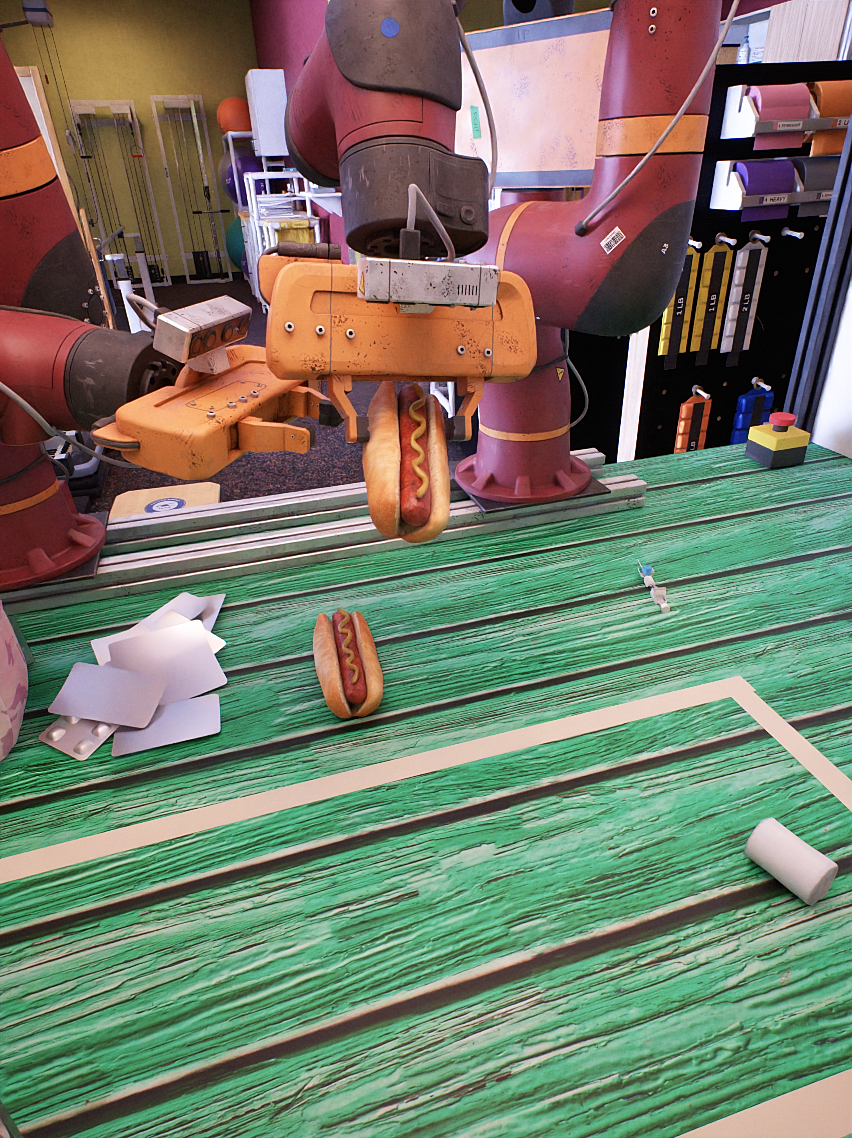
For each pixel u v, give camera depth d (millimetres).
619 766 640
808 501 1103
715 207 1738
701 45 661
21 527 871
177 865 567
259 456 3846
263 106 7055
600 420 2551
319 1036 453
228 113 8252
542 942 501
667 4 642
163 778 648
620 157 709
